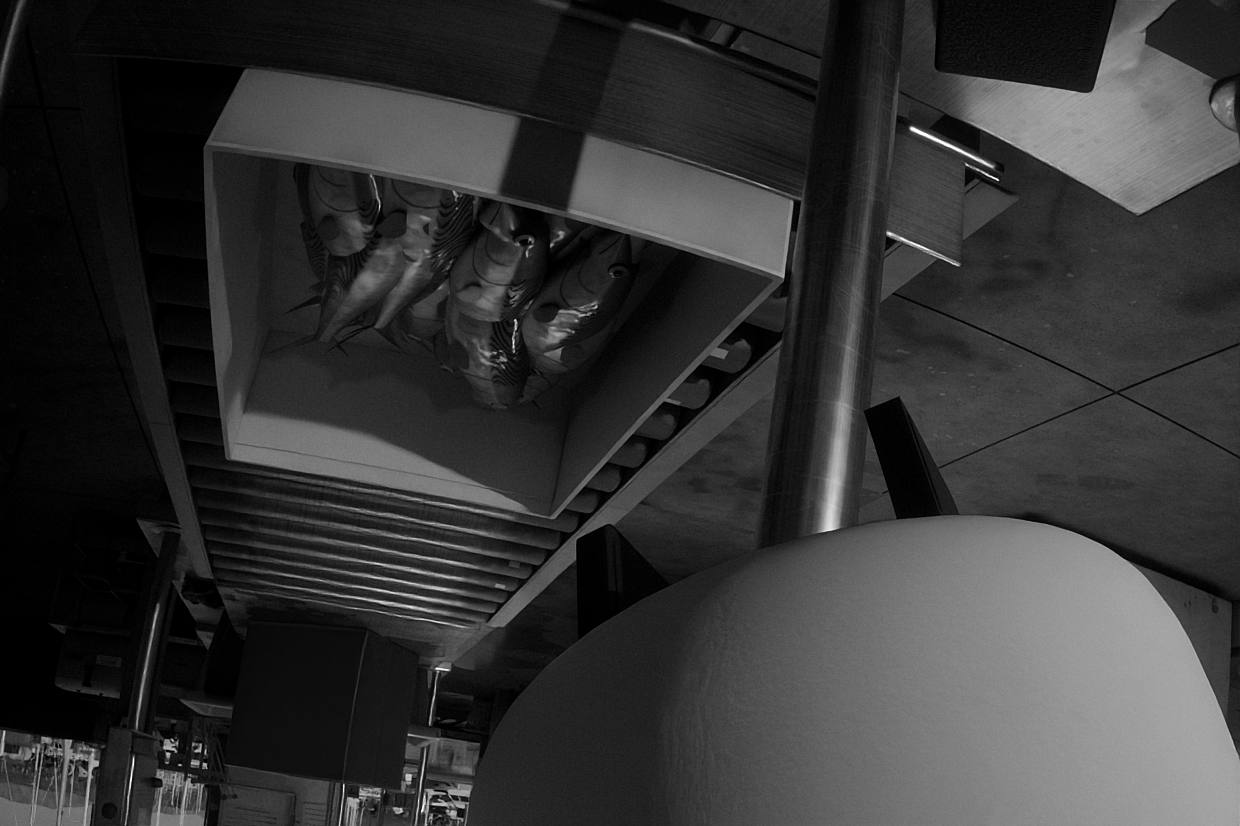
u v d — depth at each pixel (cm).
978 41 34.2
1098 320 204.0
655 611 8.3
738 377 74.7
